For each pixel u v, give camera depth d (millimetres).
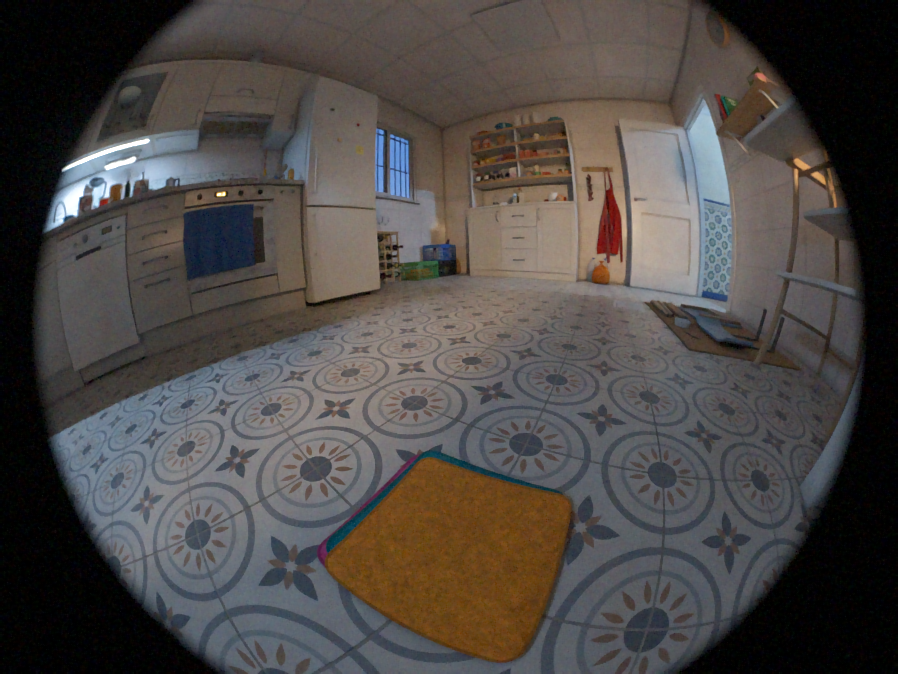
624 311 1080
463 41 1082
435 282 2461
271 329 992
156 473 129
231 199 842
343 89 1087
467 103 2265
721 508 95
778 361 275
